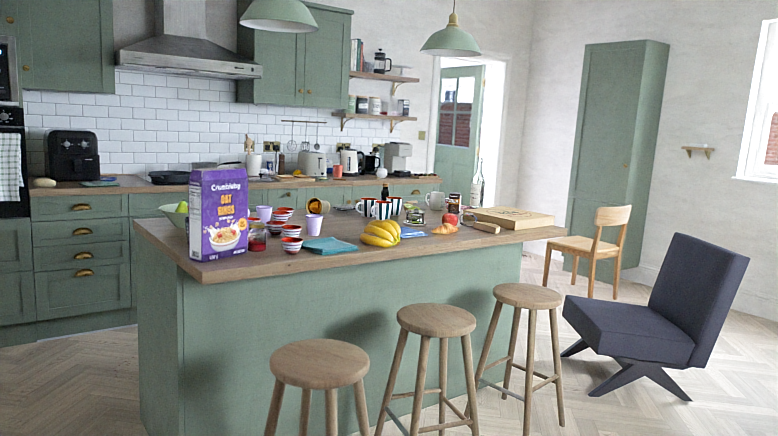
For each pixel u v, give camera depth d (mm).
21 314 3088
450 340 2741
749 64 4373
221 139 4188
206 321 1964
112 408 2561
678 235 3267
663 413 2798
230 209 1811
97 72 3339
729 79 4495
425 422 2591
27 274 3071
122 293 3389
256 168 4191
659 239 5040
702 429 2666
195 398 1990
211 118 4115
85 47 3279
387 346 2499
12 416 2452
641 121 4793
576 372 3213
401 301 2501
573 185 5286
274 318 2126
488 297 2856
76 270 3215
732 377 3263
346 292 2309
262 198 3832
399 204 2773
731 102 4493
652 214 5078
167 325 2008
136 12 3703
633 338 2841
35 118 3463
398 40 5001
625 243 4989
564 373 3191
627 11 5150
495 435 2515
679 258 3174
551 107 5889
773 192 4295
